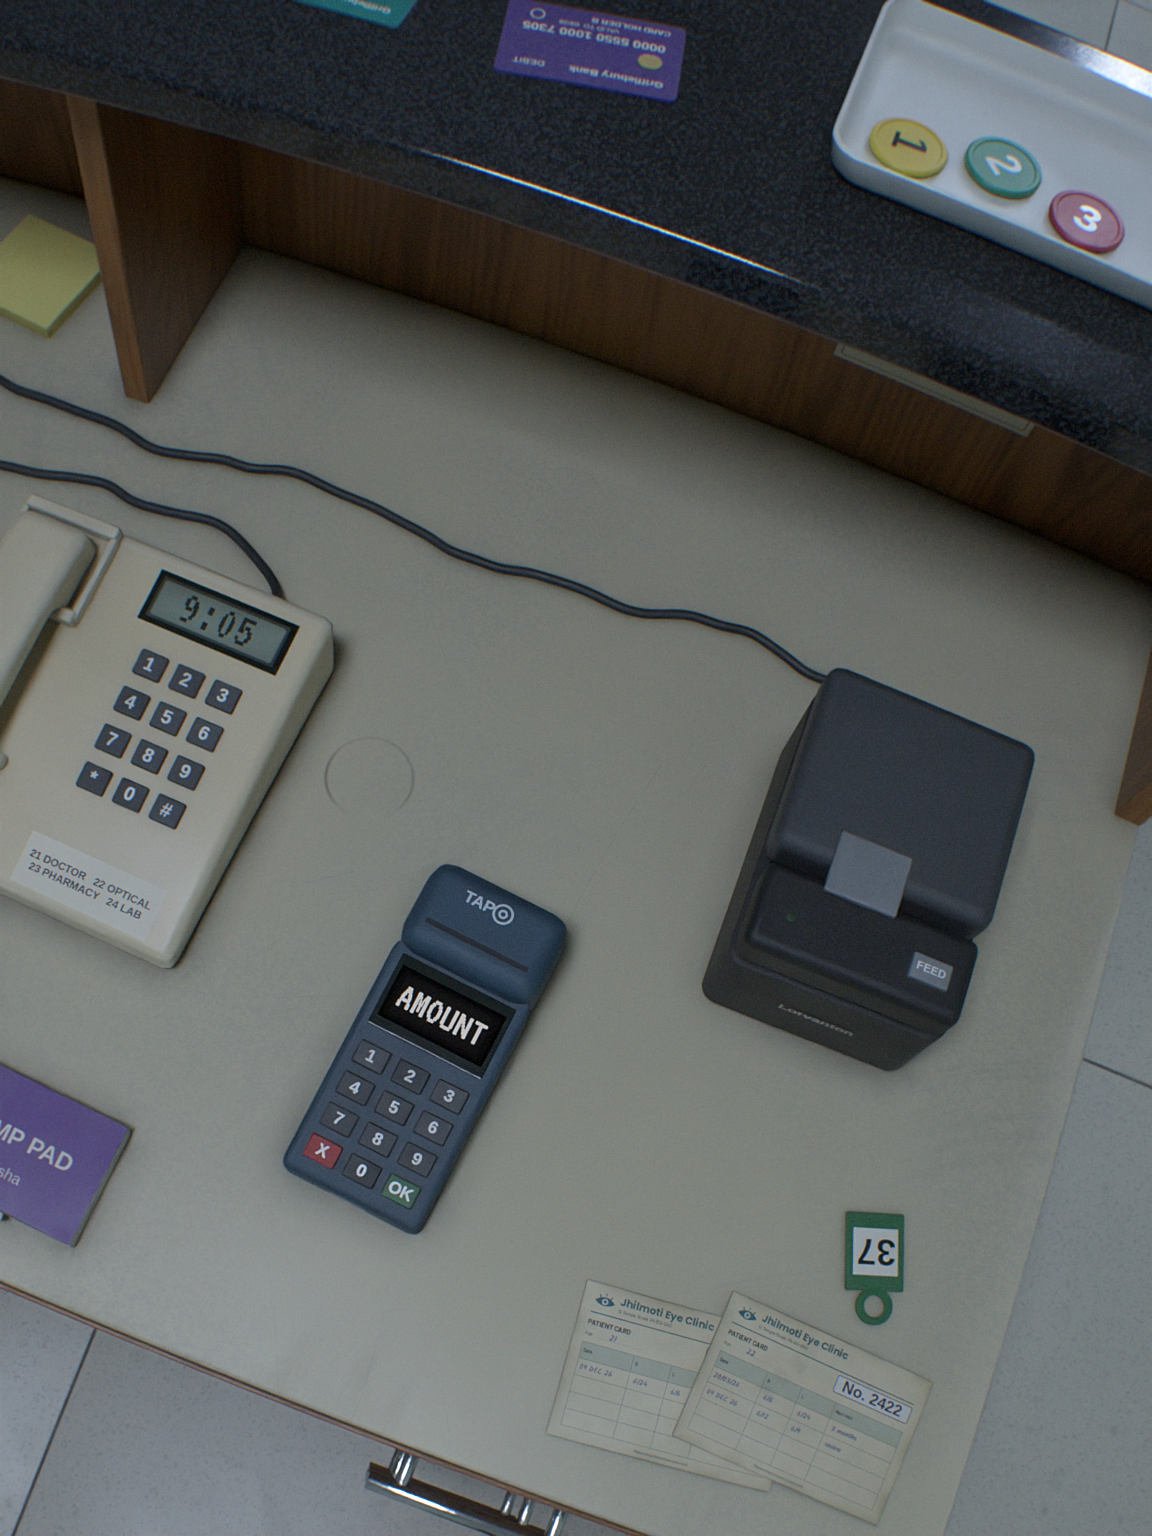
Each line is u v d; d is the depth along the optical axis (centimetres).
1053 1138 89.0
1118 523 95.1
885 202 65.4
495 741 91.6
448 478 95.8
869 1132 88.1
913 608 96.7
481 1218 84.8
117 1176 83.5
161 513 93.0
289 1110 85.3
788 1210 86.5
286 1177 84.4
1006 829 80.8
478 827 90.2
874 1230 86.4
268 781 87.9
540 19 66.3
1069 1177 168.4
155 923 84.3
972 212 63.6
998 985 91.0
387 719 91.3
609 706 92.9
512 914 83.8
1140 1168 169.5
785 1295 85.4
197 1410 153.9
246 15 65.0
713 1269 85.4
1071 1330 164.2
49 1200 81.4
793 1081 88.4
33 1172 81.6
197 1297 82.4
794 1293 85.4
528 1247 84.7
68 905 84.2
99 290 97.2
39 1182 81.5
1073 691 96.5
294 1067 85.9
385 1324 83.0
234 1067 85.5
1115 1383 163.3
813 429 98.2
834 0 68.8
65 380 95.2
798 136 66.0
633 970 89.0
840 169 64.6
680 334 94.2
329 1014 86.8
